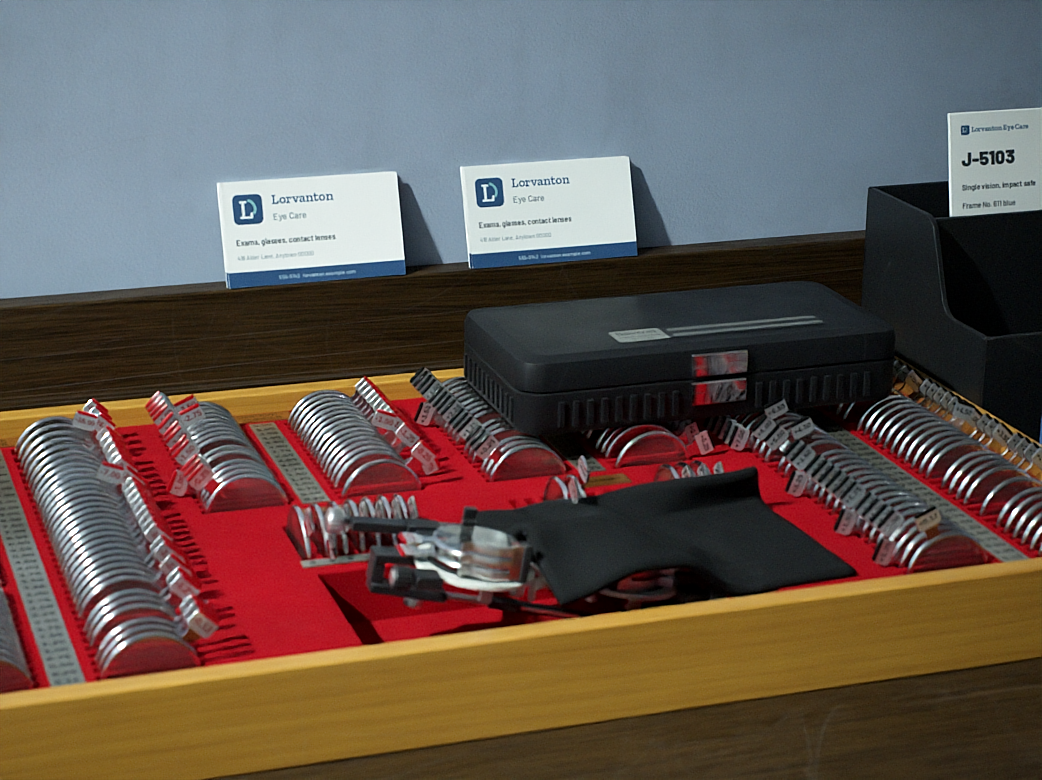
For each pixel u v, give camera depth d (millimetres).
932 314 1152
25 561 945
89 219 1107
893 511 947
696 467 1059
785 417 1072
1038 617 928
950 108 1239
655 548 903
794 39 1197
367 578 910
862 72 1216
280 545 965
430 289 1152
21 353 1095
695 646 880
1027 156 1197
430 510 1005
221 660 857
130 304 1105
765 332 1083
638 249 1198
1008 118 1191
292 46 1113
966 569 919
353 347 1148
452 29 1136
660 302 1131
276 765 837
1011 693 904
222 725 826
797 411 1134
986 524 993
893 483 1001
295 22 1110
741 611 882
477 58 1145
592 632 863
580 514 944
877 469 1022
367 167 1144
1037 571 921
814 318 1105
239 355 1130
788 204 1225
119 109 1095
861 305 1226
